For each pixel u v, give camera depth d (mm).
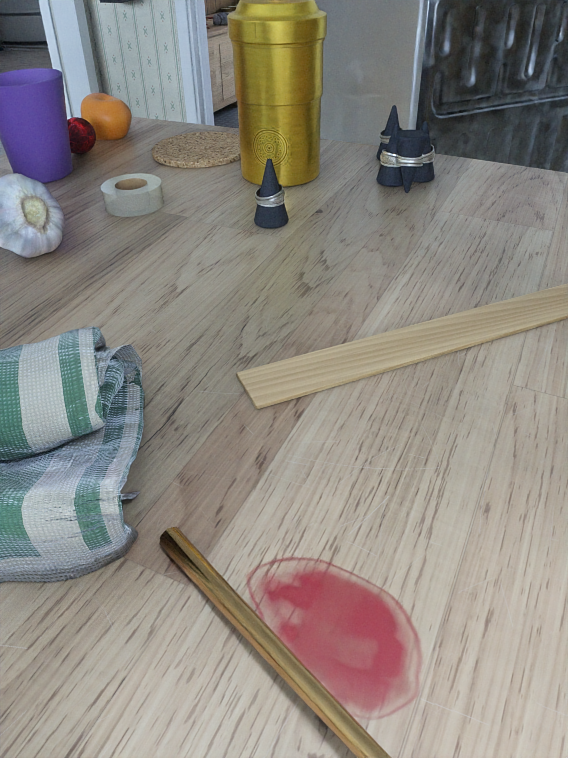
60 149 543
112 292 392
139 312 373
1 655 203
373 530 242
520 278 397
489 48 1044
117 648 205
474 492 256
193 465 271
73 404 242
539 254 424
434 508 250
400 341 338
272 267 414
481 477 262
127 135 662
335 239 446
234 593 203
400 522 245
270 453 276
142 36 2717
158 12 2616
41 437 237
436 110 1080
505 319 353
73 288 398
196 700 191
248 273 408
